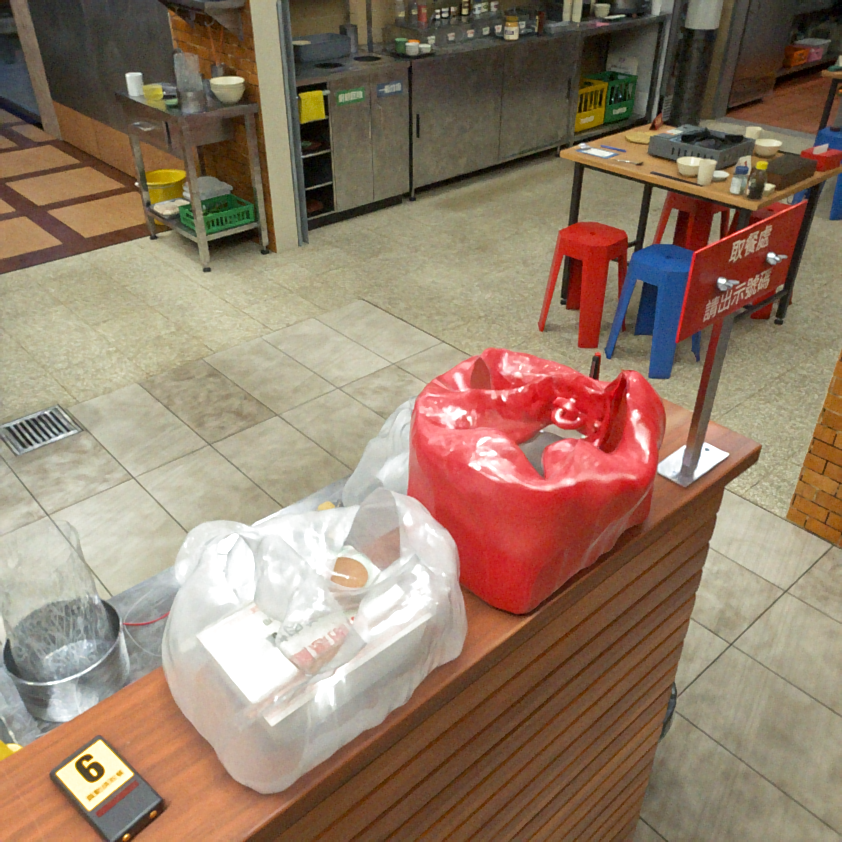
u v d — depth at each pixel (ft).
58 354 11.845
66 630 3.837
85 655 3.828
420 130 16.466
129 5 15.603
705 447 3.498
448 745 2.920
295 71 14.755
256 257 14.806
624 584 3.416
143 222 16.252
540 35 17.809
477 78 16.911
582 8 19.575
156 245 15.269
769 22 22.426
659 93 21.386
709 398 3.219
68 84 19.303
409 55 15.666
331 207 15.952
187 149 13.080
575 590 2.856
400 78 15.639
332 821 2.586
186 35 14.450
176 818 2.155
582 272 11.524
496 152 18.208
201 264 14.541
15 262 14.591
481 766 3.202
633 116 21.519
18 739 3.402
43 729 3.507
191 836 2.115
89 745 2.282
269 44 13.146
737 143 11.143
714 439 3.570
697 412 3.246
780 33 23.046
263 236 14.722
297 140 14.324
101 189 17.898
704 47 20.049
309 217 15.670
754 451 3.506
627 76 21.068
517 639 2.707
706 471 3.361
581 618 3.259
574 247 11.482
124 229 15.935
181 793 2.212
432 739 2.819
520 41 17.246
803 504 8.606
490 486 2.788
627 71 21.204
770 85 23.991
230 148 14.782
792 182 10.526
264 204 14.622
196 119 12.918
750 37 22.111
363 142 15.681
